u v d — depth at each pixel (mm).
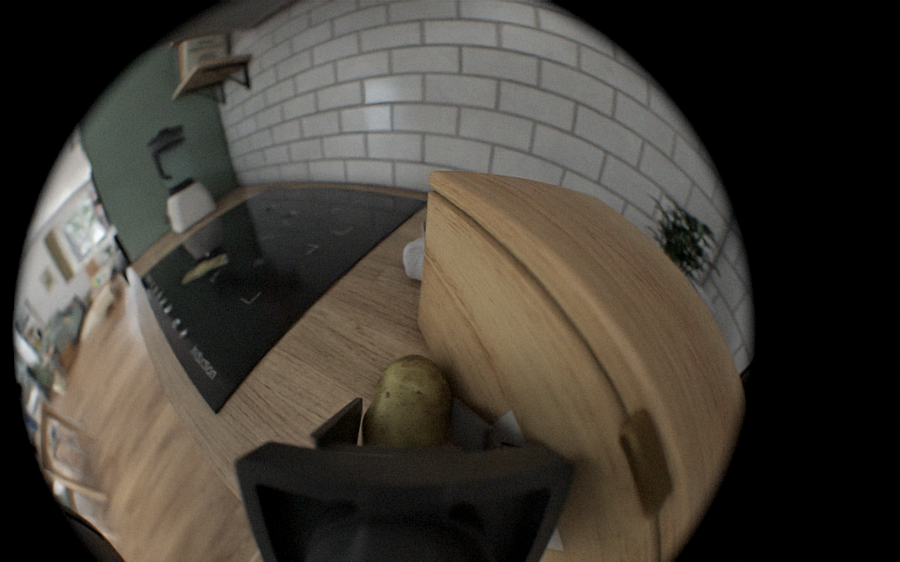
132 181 327
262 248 349
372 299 261
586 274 53
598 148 189
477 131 310
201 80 234
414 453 73
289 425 174
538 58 115
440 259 145
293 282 282
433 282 167
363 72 280
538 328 73
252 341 225
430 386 144
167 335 237
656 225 188
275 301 261
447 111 302
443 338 174
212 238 419
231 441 161
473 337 126
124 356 1307
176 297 290
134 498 569
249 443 162
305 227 382
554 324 64
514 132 272
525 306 78
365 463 59
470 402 146
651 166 122
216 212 575
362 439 135
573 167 253
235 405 183
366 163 485
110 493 482
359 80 302
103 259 2348
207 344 225
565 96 152
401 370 152
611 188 224
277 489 62
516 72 166
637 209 207
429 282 175
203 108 390
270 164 610
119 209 332
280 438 167
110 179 232
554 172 285
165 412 1021
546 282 64
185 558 451
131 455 763
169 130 265
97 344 1432
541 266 64
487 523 55
